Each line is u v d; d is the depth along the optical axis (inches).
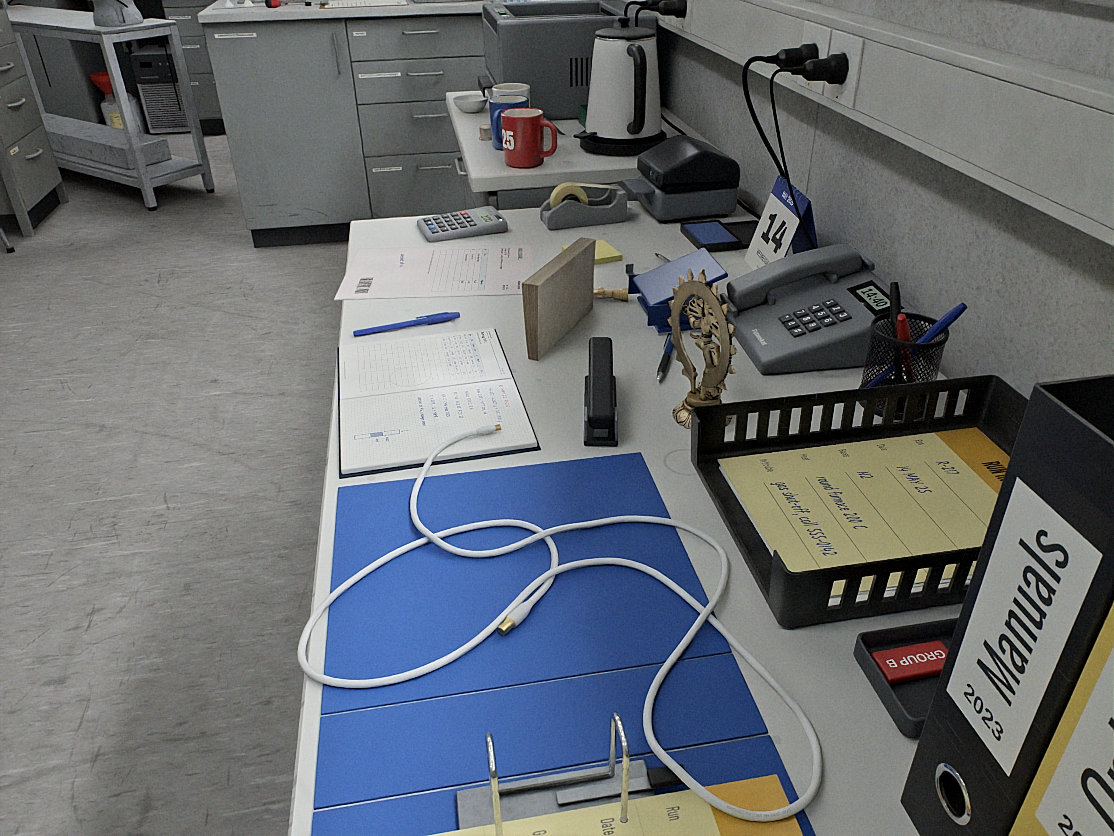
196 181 171.72
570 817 21.43
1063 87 29.38
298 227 138.54
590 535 31.17
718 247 55.21
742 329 43.87
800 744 23.59
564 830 21.14
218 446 89.26
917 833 21.33
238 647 65.43
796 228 47.76
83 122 174.47
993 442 35.44
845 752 23.35
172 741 58.25
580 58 74.60
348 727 24.16
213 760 56.93
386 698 25.01
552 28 72.92
